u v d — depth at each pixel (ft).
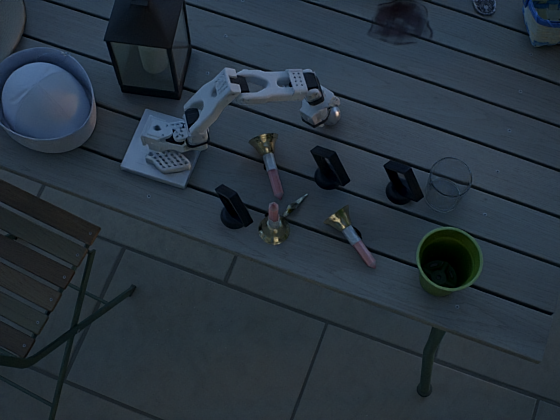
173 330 7.395
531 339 4.932
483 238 5.192
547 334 4.945
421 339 7.405
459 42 5.724
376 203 5.253
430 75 5.617
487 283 5.062
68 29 5.710
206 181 5.287
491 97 5.561
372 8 5.817
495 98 5.559
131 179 5.283
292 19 5.769
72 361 7.273
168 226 5.167
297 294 7.541
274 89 4.798
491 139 5.440
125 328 7.394
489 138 5.442
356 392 7.212
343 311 7.490
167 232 7.746
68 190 5.249
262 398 7.179
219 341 7.365
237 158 5.352
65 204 7.834
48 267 6.040
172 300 7.500
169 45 4.910
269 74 4.835
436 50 5.695
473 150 5.406
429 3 5.846
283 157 5.361
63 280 6.005
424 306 5.000
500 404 7.187
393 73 5.616
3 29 5.644
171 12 4.965
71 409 7.104
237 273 7.606
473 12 5.824
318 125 5.216
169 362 7.285
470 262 4.852
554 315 7.504
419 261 4.726
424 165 5.358
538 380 7.274
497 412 7.161
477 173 5.344
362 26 5.757
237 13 5.780
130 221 7.781
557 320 7.486
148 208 5.210
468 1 5.860
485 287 5.052
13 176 7.937
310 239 5.151
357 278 5.061
